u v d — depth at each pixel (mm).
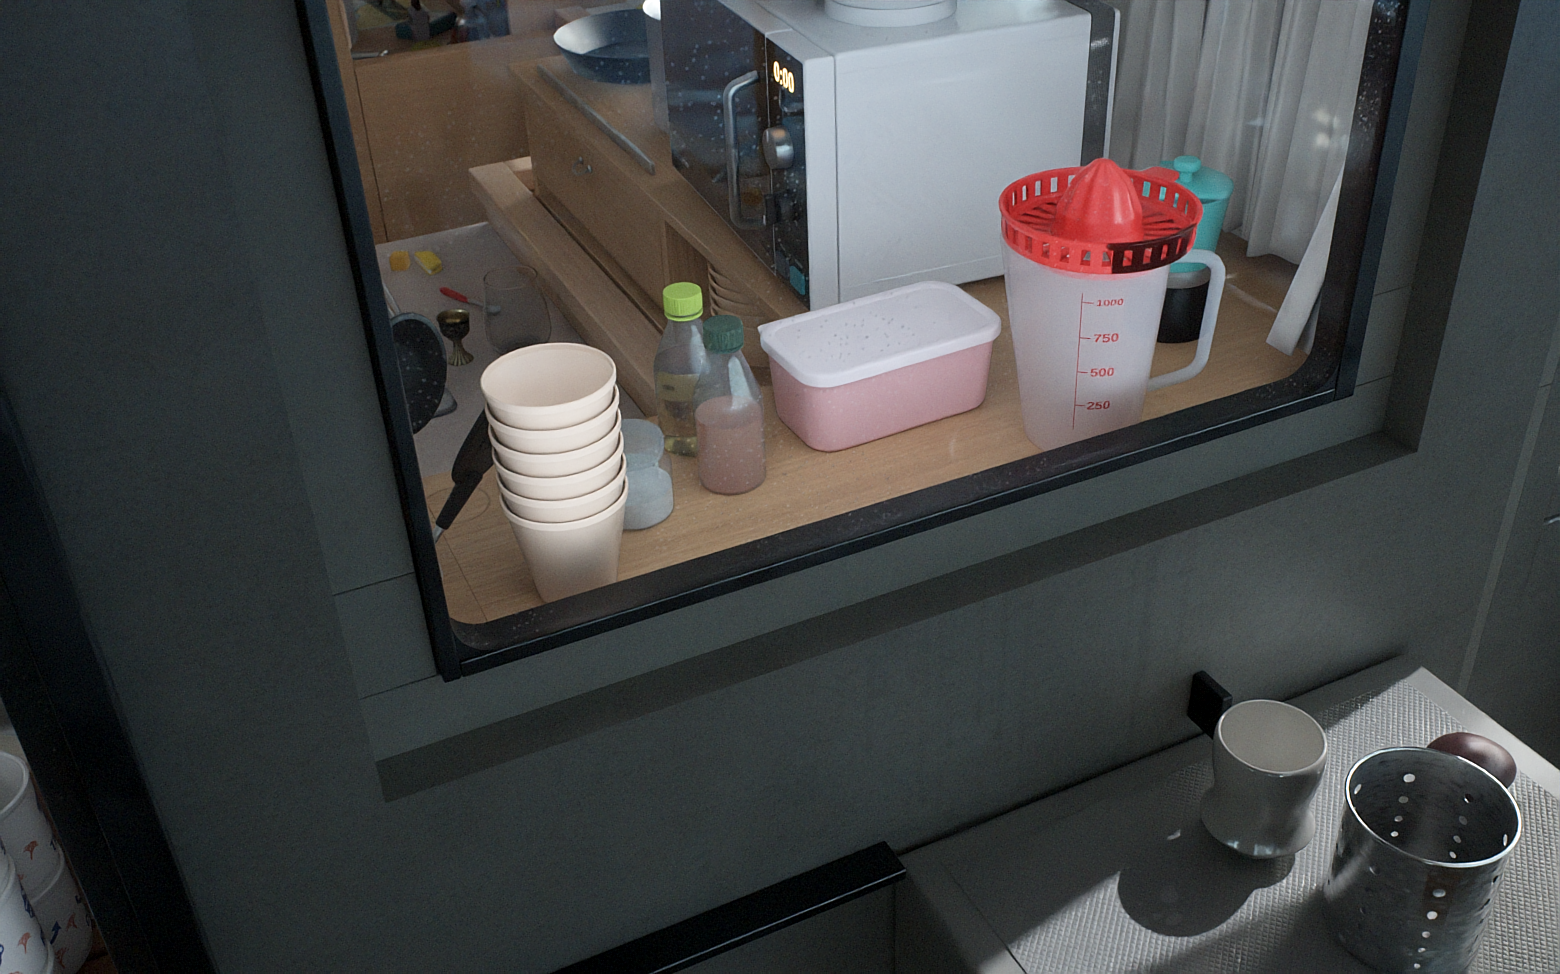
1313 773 1142
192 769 896
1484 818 1120
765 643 1098
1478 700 1541
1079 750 1279
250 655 876
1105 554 1176
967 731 1200
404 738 1008
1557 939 1133
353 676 915
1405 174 1174
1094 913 1168
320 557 865
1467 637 1471
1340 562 1315
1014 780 1259
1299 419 1261
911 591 1145
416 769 999
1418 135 1159
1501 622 1486
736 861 1153
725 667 1077
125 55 693
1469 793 1126
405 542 934
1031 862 1213
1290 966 1120
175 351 770
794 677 1084
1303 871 1196
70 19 676
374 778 960
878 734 1155
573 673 1045
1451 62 1136
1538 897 1167
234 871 946
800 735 1116
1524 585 1471
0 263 712
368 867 993
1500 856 1041
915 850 1231
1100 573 1179
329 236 819
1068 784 1296
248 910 966
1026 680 1202
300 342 841
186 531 820
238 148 776
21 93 681
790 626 1114
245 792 921
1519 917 1151
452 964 1071
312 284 828
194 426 794
